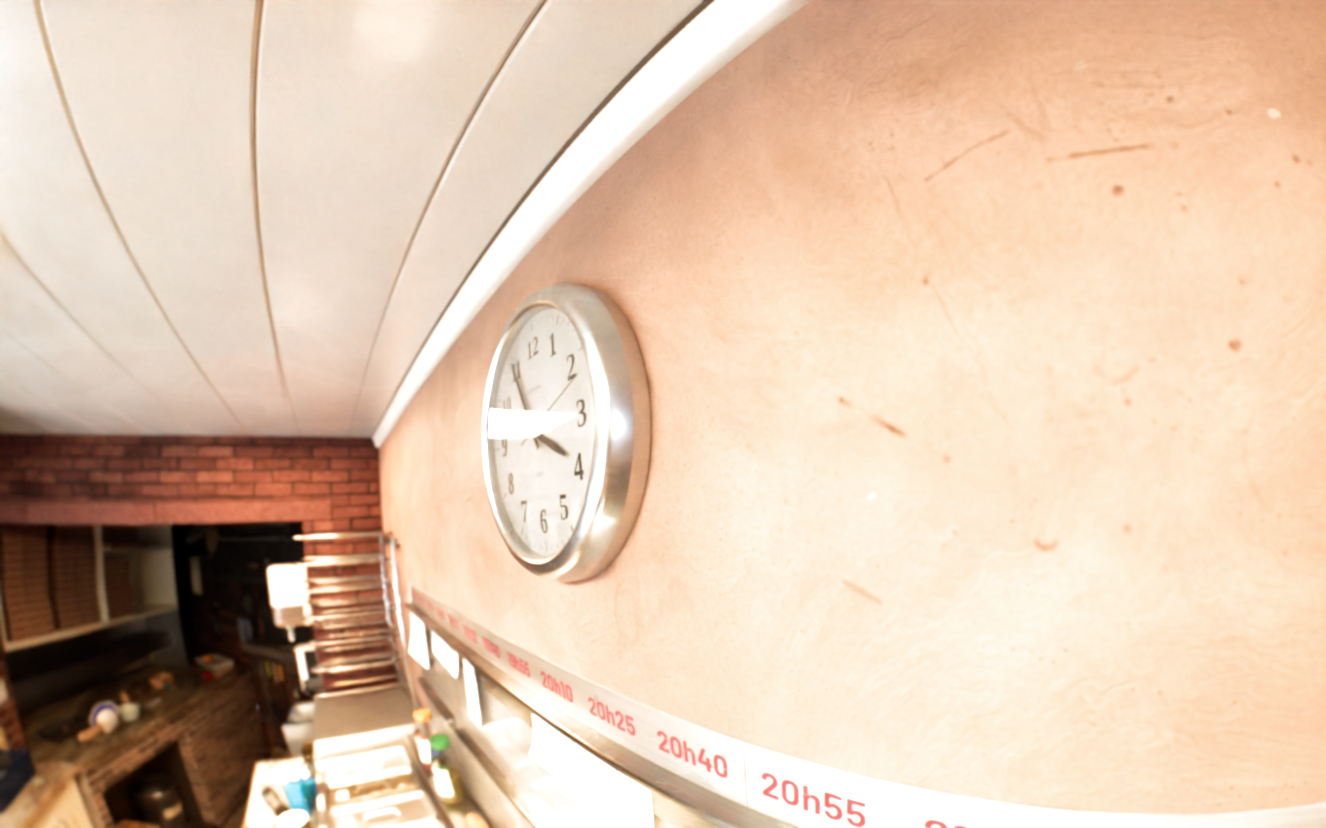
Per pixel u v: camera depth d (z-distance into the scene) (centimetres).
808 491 29.6
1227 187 9.3
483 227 63.5
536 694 62.1
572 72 38.1
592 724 50.3
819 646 28.4
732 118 34.1
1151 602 13.5
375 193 49.9
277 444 172.6
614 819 47.2
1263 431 9.5
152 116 23.1
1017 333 19.3
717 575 35.7
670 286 40.2
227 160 34.4
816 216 28.6
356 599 185.1
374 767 117.9
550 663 58.2
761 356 32.6
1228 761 8.2
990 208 19.7
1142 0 9.2
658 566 41.2
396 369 118.2
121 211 31.8
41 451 88.4
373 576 193.0
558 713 55.1
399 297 79.5
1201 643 11.1
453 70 34.6
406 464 139.9
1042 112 16.3
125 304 49.8
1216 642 10.4
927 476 23.4
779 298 31.3
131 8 11.6
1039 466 18.6
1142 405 14.4
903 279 24.2
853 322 27.0
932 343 23.1
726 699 34.5
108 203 29.3
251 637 243.7
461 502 88.2
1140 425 14.5
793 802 28.4
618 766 41.5
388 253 64.4
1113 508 15.5
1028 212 18.1
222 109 27.6
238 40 21.4
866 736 25.0
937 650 22.2
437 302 84.8
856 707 25.8
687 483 38.4
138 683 153.0
